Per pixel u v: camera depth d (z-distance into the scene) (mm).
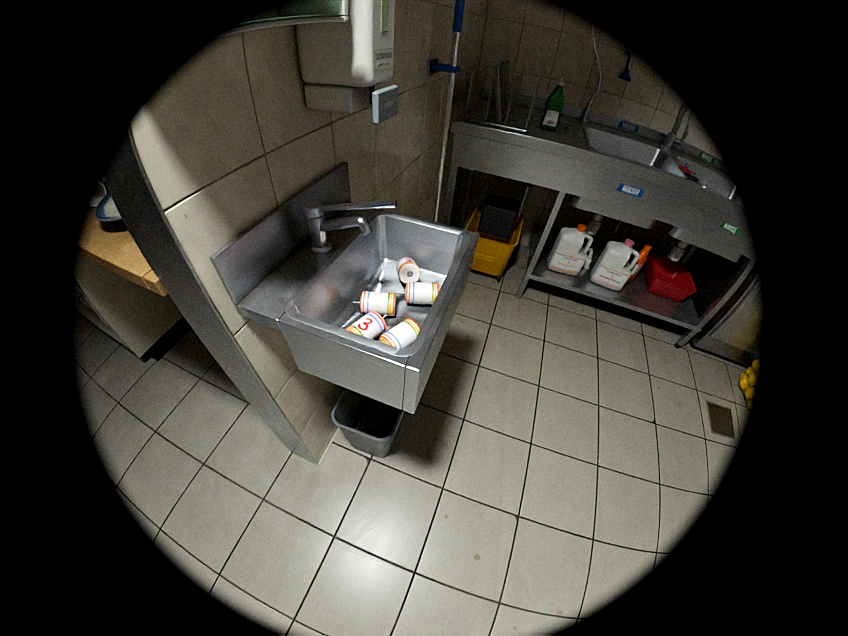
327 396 1028
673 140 1342
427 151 1213
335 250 608
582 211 1909
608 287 1638
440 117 1225
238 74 356
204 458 1103
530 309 1775
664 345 1650
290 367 744
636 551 950
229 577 842
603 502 1084
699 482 1115
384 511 1042
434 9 807
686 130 1281
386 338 559
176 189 342
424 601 860
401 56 745
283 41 397
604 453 1218
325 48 407
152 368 1345
